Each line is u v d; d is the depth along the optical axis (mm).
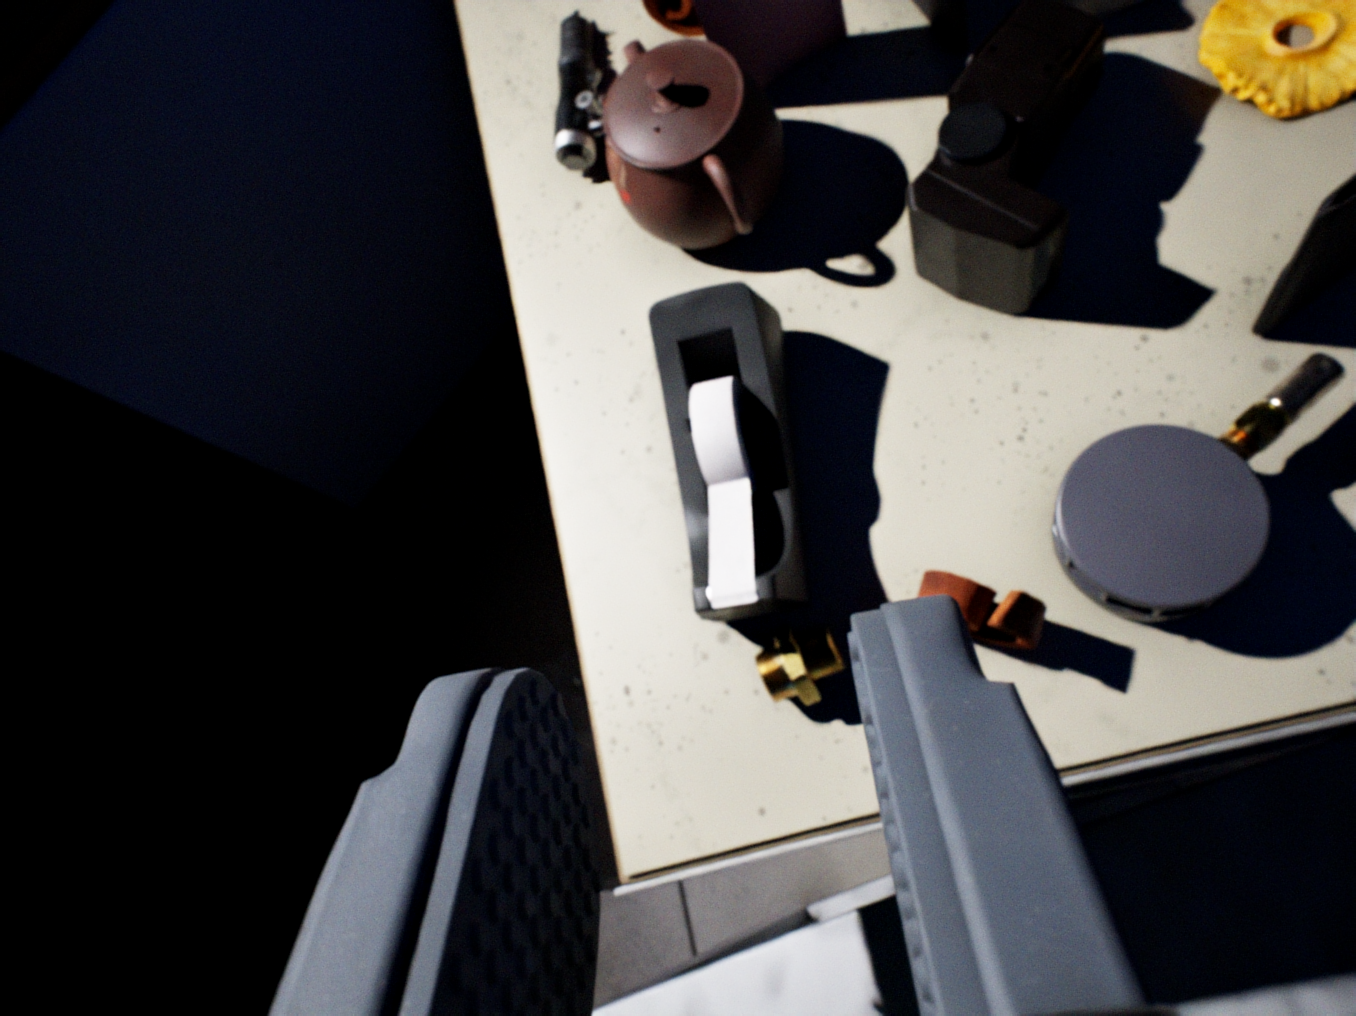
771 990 558
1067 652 420
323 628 1593
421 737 96
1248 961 501
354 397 1497
